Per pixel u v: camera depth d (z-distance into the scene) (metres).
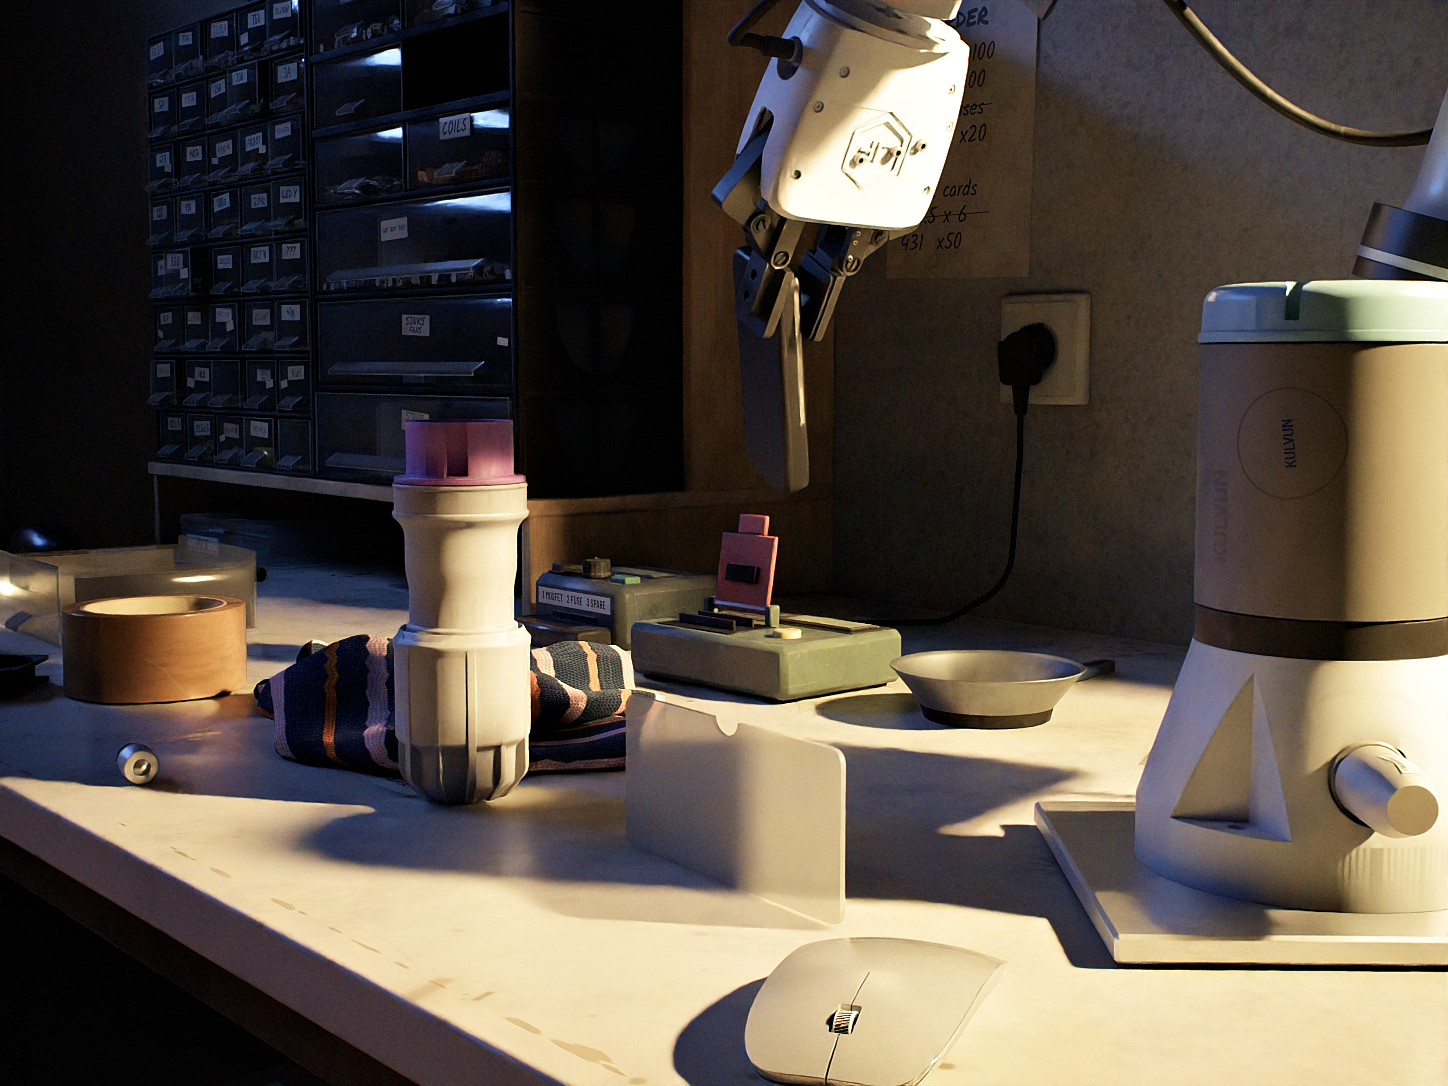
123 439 2.692
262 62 1.612
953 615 1.315
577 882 0.666
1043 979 0.562
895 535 1.462
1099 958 0.582
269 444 1.690
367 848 0.712
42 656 1.076
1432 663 0.611
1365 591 0.602
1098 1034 0.516
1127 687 1.070
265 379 1.637
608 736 0.880
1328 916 0.589
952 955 0.523
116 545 2.737
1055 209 1.317
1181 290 1.237
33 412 2.981
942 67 0.896
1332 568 0.603
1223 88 1.203
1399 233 0.701
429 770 0.776
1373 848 0.590
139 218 2.600
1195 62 1.218
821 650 1.022
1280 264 1.177
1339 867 0.592
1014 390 1.311
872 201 0.920
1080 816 0.719
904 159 0.915
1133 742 0.914
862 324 1.478
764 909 0.633
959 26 1.376
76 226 2.788
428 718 0.769
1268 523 0.612
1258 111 1.183
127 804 0.783
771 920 0.621
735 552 1.102
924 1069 0.462
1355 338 0.594
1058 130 1.311
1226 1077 0.485
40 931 3.022
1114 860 0.656
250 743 0.909
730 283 1.425
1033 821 0.756
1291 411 0.604
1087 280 1.299
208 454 1.770
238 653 1.050
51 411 2.917
